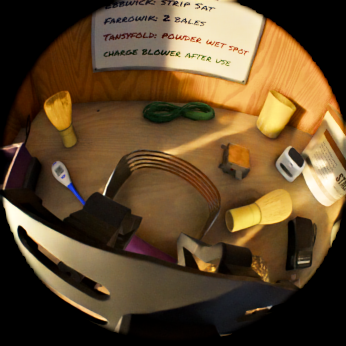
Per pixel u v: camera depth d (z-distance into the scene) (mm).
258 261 158
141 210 220
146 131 316
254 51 260
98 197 69
